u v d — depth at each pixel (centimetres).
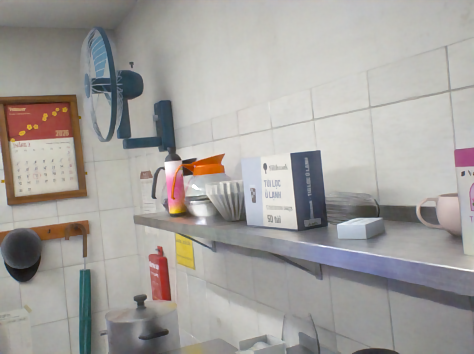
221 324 193.5
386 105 107.0
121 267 284.7
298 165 105.2
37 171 267.8
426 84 97.1
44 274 268.7
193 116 198.4
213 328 200.9
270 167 110.7
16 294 263.2
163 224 158.0
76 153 274.4
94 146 280.4
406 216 102.7
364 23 110.2
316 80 126.9
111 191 283.5
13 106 264.0
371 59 109.3
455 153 67.8
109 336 171.7
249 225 120.2
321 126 126.8
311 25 126.7
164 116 216.6
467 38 88.7
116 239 283.9
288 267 147.0
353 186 118.3
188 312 224.4
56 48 273.9
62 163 272.8
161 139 218.6
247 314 173.3
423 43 96.9
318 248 86.2
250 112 158.0
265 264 158.8
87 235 277.8
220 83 174.7
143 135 258.3
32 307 266.0
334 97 121.3
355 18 112.6
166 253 243.7
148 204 261.6
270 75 145.7
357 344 122.8
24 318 264.3
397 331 110.4
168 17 211.7
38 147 268.3
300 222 104.9
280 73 141.0
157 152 242.0
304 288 140.7
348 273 123.1
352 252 78.4
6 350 260.7
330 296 130.5
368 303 117.8
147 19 235.3
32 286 266.3
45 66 271.4
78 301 275.1
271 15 142.3
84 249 270.8
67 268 273.3
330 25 120.2
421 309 103.7
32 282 266.3
